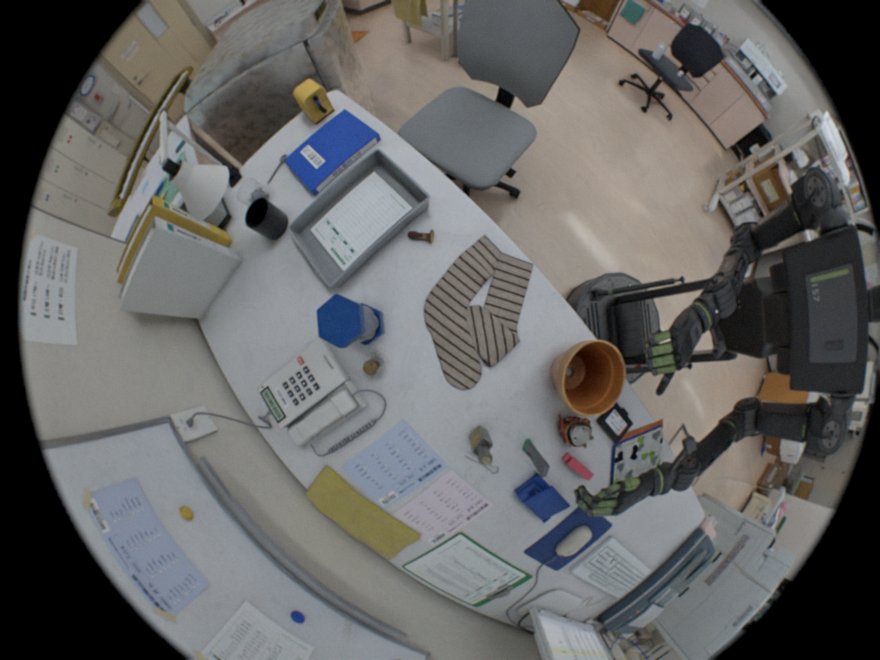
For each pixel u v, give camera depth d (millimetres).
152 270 323
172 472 236
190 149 568
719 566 452
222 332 568
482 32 610
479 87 1434
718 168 1427
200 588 103
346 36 689
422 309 576
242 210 600
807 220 141
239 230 594
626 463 537
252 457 478
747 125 973
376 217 585
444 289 576
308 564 350
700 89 1216
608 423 537
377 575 457
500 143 898
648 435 543
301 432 493
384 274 582
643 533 513
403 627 326
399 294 579
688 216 1364
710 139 1463
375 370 509
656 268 1325
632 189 1371
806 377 154
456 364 562
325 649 156
